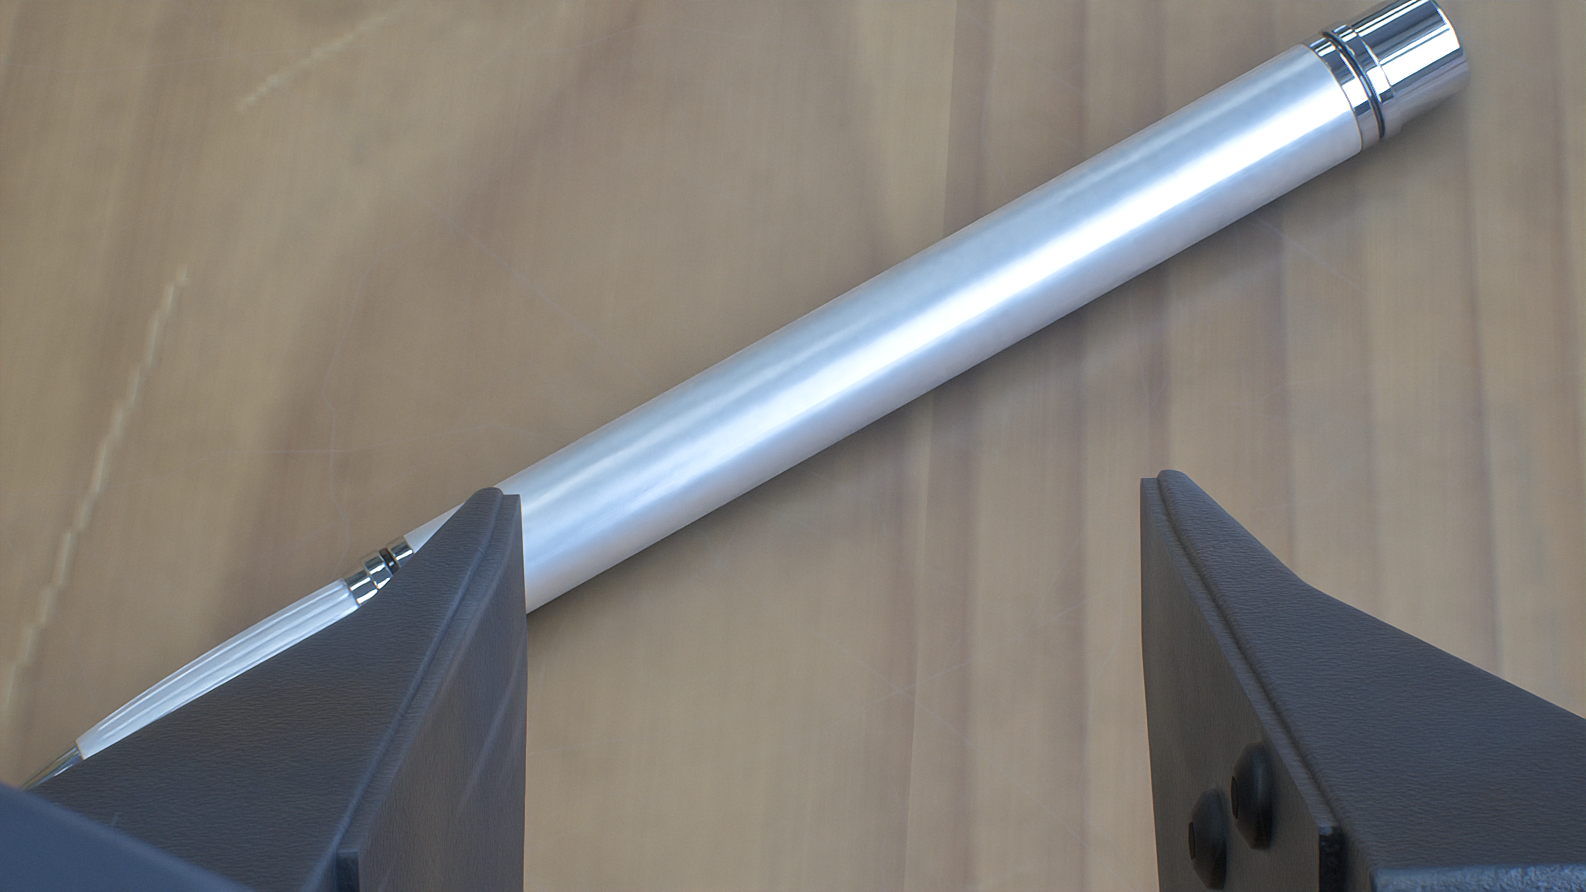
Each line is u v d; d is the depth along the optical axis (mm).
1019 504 344
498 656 260
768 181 364
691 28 374
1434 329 346
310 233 369
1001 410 349
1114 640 336
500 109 373
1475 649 331
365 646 242
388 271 366
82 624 353
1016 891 327
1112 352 350
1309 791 215
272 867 206
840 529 346
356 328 363
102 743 336
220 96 378
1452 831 207
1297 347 347
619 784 337
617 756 338
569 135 370
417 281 365
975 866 328
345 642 242
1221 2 366
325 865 207
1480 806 210
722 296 359
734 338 357
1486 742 220
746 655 341
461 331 361
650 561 347
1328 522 339
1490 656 330
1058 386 349
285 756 223
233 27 382
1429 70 349
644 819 335
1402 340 346
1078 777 331
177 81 380
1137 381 348
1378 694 228
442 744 237
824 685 338
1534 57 358
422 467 355
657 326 358
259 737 226
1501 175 353
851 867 330
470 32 378
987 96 365
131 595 353
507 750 263
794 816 333
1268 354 348
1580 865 202
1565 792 212
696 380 344
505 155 370
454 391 358
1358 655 235
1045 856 328
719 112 369
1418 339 346
